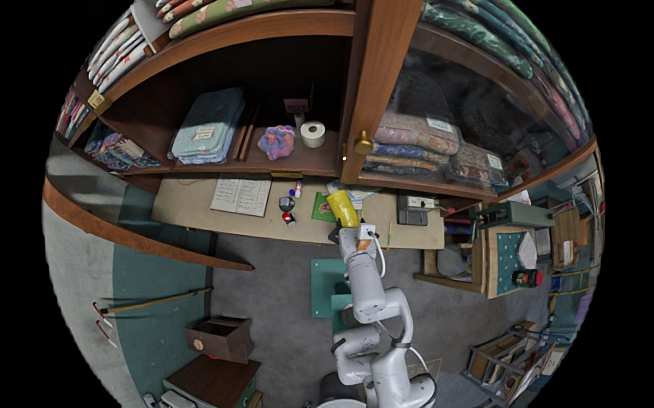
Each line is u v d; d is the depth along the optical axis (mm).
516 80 92
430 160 338
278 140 417
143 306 592
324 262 1488
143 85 234
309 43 321
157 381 484
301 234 736
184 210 767
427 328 1317
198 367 891
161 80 287
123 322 444
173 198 785
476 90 339
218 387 754
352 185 777
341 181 428
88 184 322
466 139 365
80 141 208
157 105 309
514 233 687
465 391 1014
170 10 56
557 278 1120
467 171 350
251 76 419
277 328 1349
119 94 124
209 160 427
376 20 88
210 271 1439
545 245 699
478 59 99
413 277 1445
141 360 452
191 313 1098
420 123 288
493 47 79
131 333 473
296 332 1341
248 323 1297
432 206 654
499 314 1274
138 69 104
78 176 249
